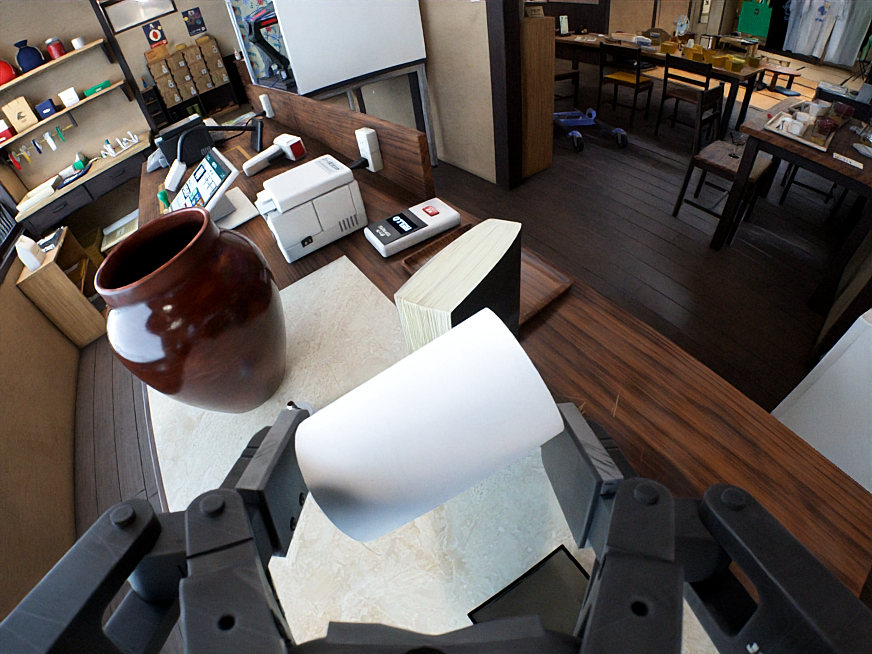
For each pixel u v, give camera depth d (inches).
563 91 153.35
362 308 19.74
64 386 61.07
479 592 10.51
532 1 199.56
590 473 3.03
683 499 2.76
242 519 2.40
